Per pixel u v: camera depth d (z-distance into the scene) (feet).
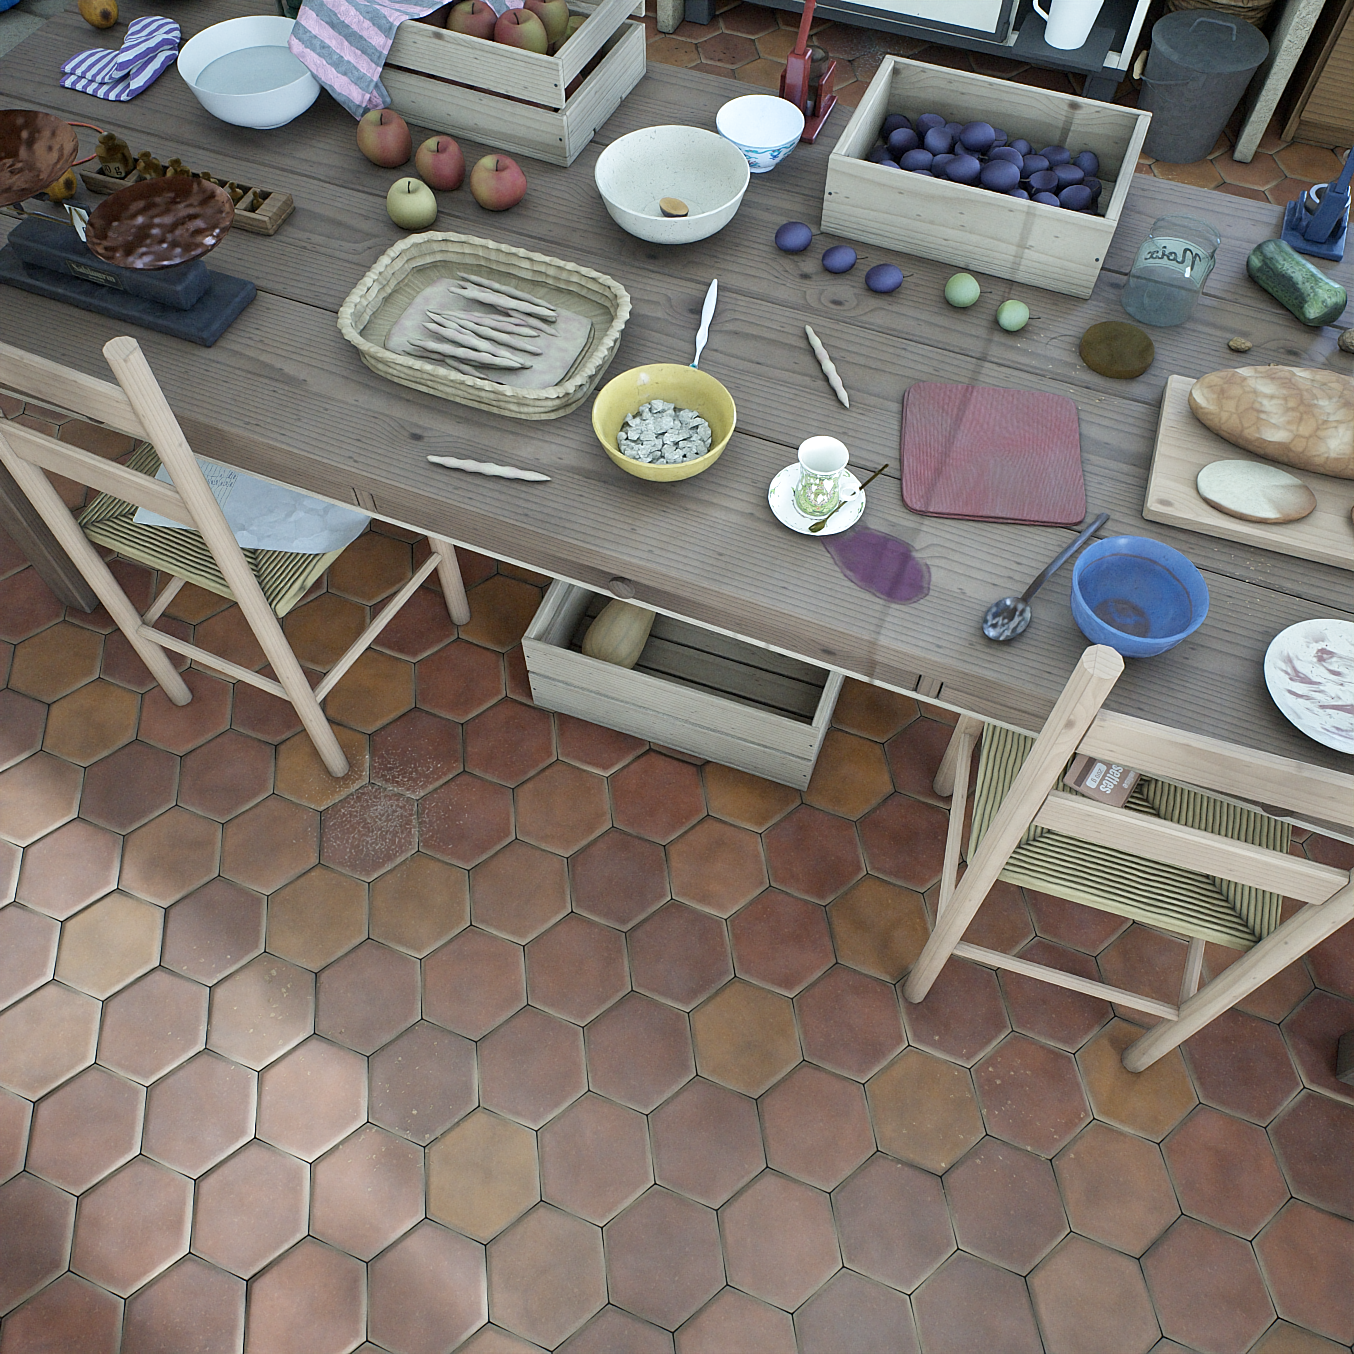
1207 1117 5.476
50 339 4.695
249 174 5.277
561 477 4.304
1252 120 9.158
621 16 5.269
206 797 6.364
